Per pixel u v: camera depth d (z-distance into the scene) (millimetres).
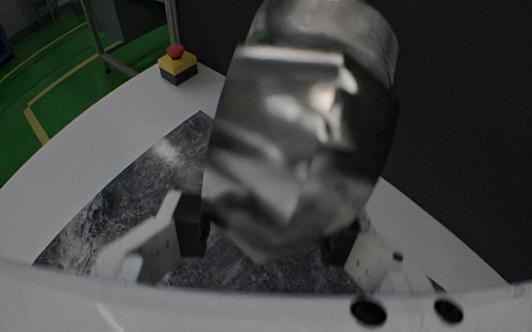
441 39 260
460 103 307
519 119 258
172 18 498
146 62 1696
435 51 277
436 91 319
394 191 508
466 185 393
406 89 349
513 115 261
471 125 317
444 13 232
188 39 551
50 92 1466
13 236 342
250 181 56
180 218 78
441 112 337
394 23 283
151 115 503
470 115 308
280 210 56
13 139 1244
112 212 400
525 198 322
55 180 406
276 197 55
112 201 408
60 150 435
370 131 54
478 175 363
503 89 249
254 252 73
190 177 451
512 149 293
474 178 373
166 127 494
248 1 382
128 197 416
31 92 1447
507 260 426
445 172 406
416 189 479
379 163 61
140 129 484
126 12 1074
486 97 273
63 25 1937
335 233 76
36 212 372
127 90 528
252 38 55
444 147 375
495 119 284
